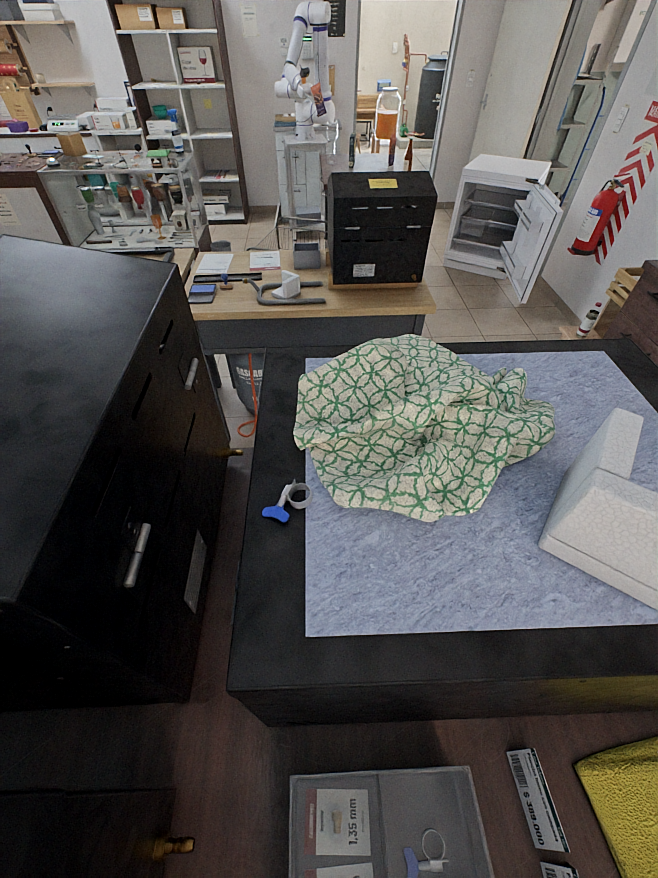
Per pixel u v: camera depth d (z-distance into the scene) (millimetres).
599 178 2733
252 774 398
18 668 286
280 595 284
